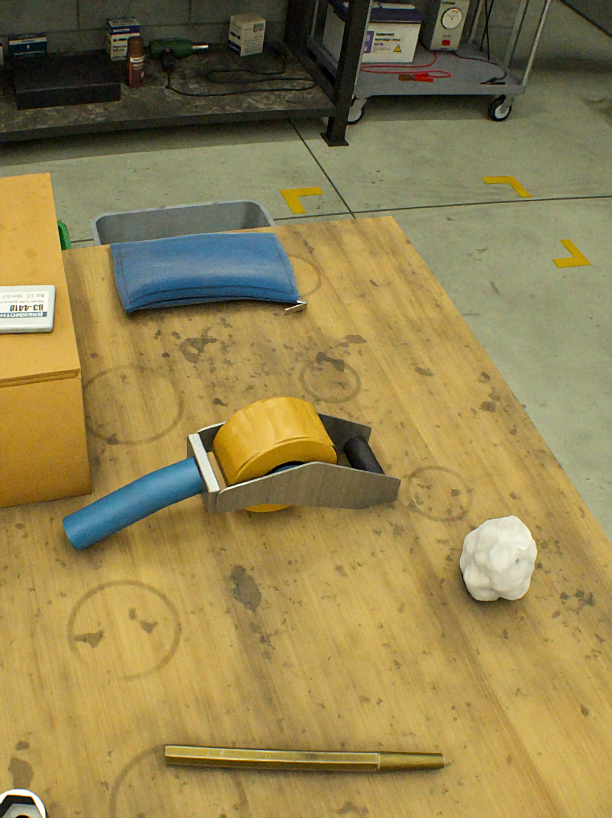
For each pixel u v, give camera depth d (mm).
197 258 922
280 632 633
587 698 622
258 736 573
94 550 660
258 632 630
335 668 618
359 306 913
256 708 587
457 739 588
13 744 541
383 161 2709
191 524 691
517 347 2144
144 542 672
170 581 651
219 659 610
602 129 3171
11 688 569
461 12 2965
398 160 2728
